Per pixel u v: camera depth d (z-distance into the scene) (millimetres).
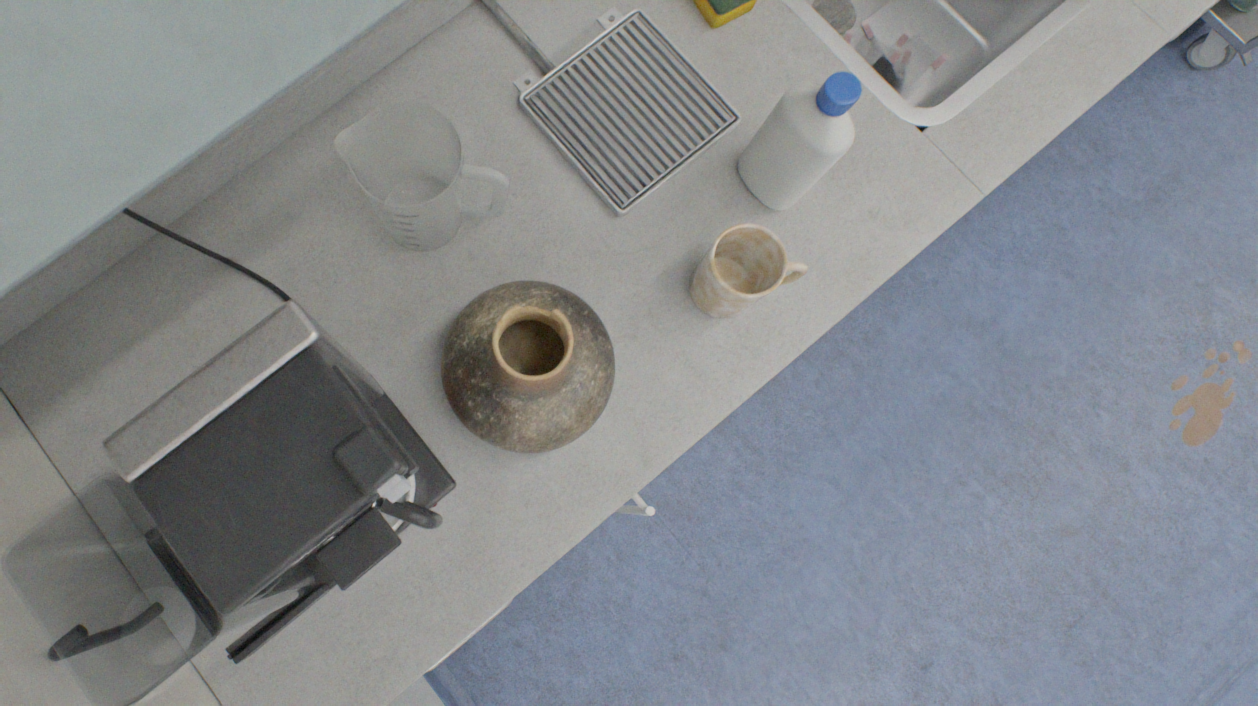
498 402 685
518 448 706
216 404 484
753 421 1688
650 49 844
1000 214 1776
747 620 1610
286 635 745
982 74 853
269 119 791
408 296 808
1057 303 1736
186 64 254
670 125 827
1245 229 1768
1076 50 860
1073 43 861
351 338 800
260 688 736
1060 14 867
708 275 731
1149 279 1746
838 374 1707
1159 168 1797
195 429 482
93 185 271
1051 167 1797
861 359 1713
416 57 859
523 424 688
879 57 1029
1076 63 857
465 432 781
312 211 826
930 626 1607
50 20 207
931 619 1610
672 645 1601
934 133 841
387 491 460
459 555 759
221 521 470
